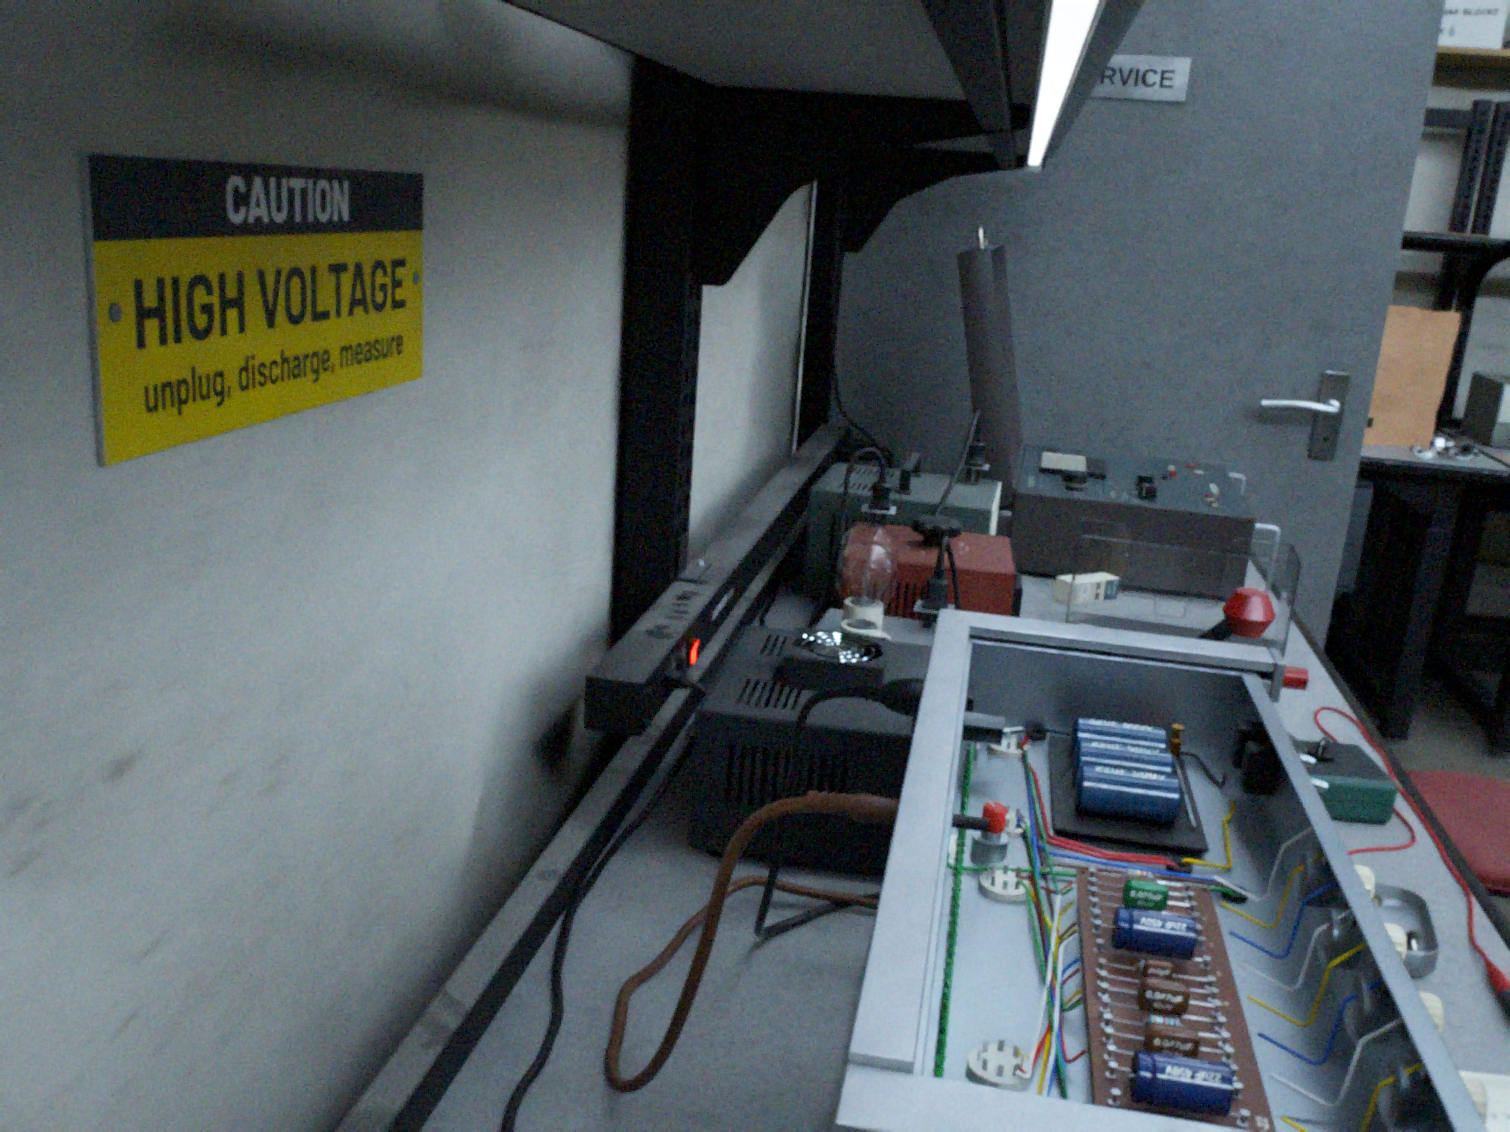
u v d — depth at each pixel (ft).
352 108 2.298
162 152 1.805
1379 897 3.393
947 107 3.818
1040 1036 1.729
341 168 2.264
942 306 8.043
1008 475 6.221
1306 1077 1.681
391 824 2.814
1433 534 11.205
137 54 1.729
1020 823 2.299
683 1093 2.551
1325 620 7.844
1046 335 7.911
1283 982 1.892
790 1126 2.481
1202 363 7.699
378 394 2.525
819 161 3.921
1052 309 7.866
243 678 2.169
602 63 3.591
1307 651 5.525
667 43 2.880
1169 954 1.829
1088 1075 1.656
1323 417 7.567
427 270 2.672
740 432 6.161
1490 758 11.672
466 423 2.962
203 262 1.908
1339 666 13.679
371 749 2.676
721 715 3.330
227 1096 2.269
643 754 3.802
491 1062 2.599
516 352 3.214
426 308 2.688
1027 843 2.239
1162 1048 1.607
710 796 3.391
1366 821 3.939
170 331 1.851
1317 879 1.945
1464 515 12.979
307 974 2.512
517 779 3.595
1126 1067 1.623
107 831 1.861
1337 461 7.617
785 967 2.994
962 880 2.117
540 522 3.535
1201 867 2.216
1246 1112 1.527
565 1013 2.770
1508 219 12.945
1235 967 1.922
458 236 2.800
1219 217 7.488
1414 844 3.825
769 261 6.378
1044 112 3.155
